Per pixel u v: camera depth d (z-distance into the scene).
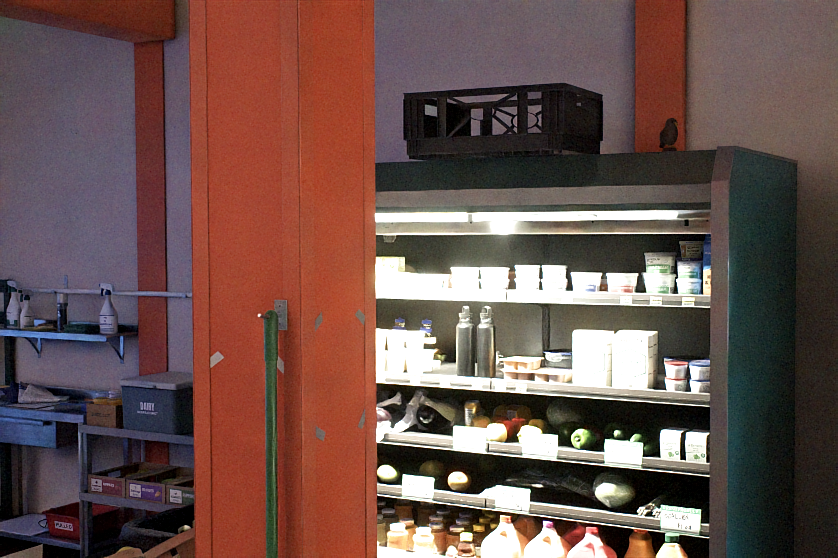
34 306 6.698
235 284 2.355
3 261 6.811
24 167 6.695
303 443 2.285
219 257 2.373
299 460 2.289
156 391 5.658
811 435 4.571
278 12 2.277
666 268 4.191
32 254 6.690
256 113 2.313
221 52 2.350
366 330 2.482
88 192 6.453
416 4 5.377
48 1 5.349
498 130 5.193
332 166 2.363
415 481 4.493
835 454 4.529
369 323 2.492
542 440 4.247
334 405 2.384
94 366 6.481
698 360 4.122
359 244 2.457
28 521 6.526
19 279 6.751
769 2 4.588
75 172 6.497
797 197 4.563
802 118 4.542
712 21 4.702
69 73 6.490
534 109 5.103
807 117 4.533
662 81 4.762
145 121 6.214
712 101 4.714
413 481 4.497
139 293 6.179
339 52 2.379
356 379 2.456
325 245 2.346
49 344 6.649
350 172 2.422
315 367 2.322
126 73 6.280
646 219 3.860
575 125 3.917
